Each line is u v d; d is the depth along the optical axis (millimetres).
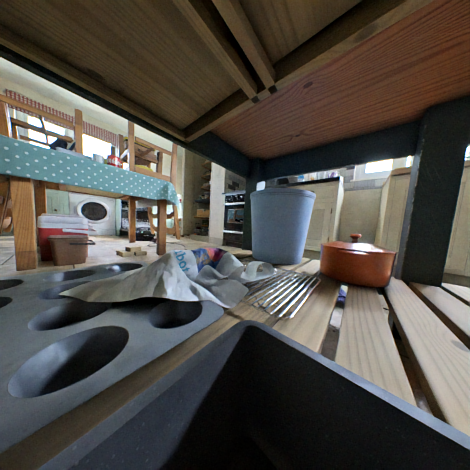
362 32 198
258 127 602
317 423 82
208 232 2926
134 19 216
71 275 302
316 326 224
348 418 74
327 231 1509
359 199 1817
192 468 74
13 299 192
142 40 241
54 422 102
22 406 87
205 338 186
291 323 227
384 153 559
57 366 129
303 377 89
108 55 267
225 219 2461
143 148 1683
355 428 72
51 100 2520
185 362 79
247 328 112
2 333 138
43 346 127
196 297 216
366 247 407
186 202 2912
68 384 125
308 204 578
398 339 508
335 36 214
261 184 898
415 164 498
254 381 108
